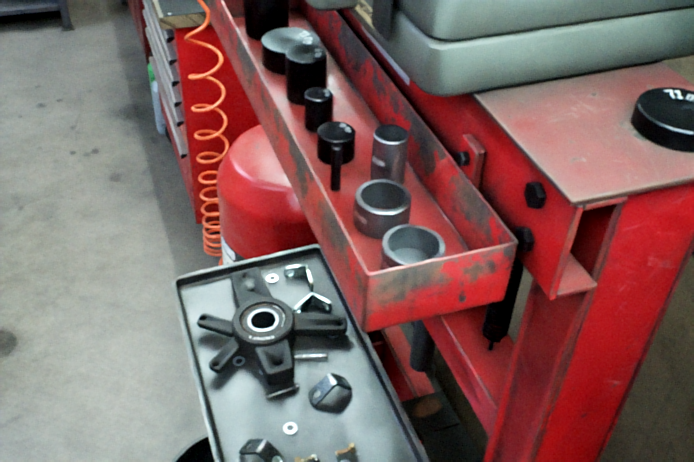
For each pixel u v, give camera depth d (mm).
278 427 1117
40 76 3558
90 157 3074
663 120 583
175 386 2212
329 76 923
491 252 597
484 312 980
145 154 3107
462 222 689
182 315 1263
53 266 2578
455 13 576
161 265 2604
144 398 2175
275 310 1237
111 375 2233
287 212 1644
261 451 1049
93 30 3946
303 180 697
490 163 645
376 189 713
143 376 2235
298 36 934
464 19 581
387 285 580
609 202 543
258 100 824
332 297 1321
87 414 2125
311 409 1144
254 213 1658
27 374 2223
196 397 2185
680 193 582
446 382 2196
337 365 1207
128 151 3118
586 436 787
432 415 1345
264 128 821
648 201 574
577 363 689
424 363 1153
